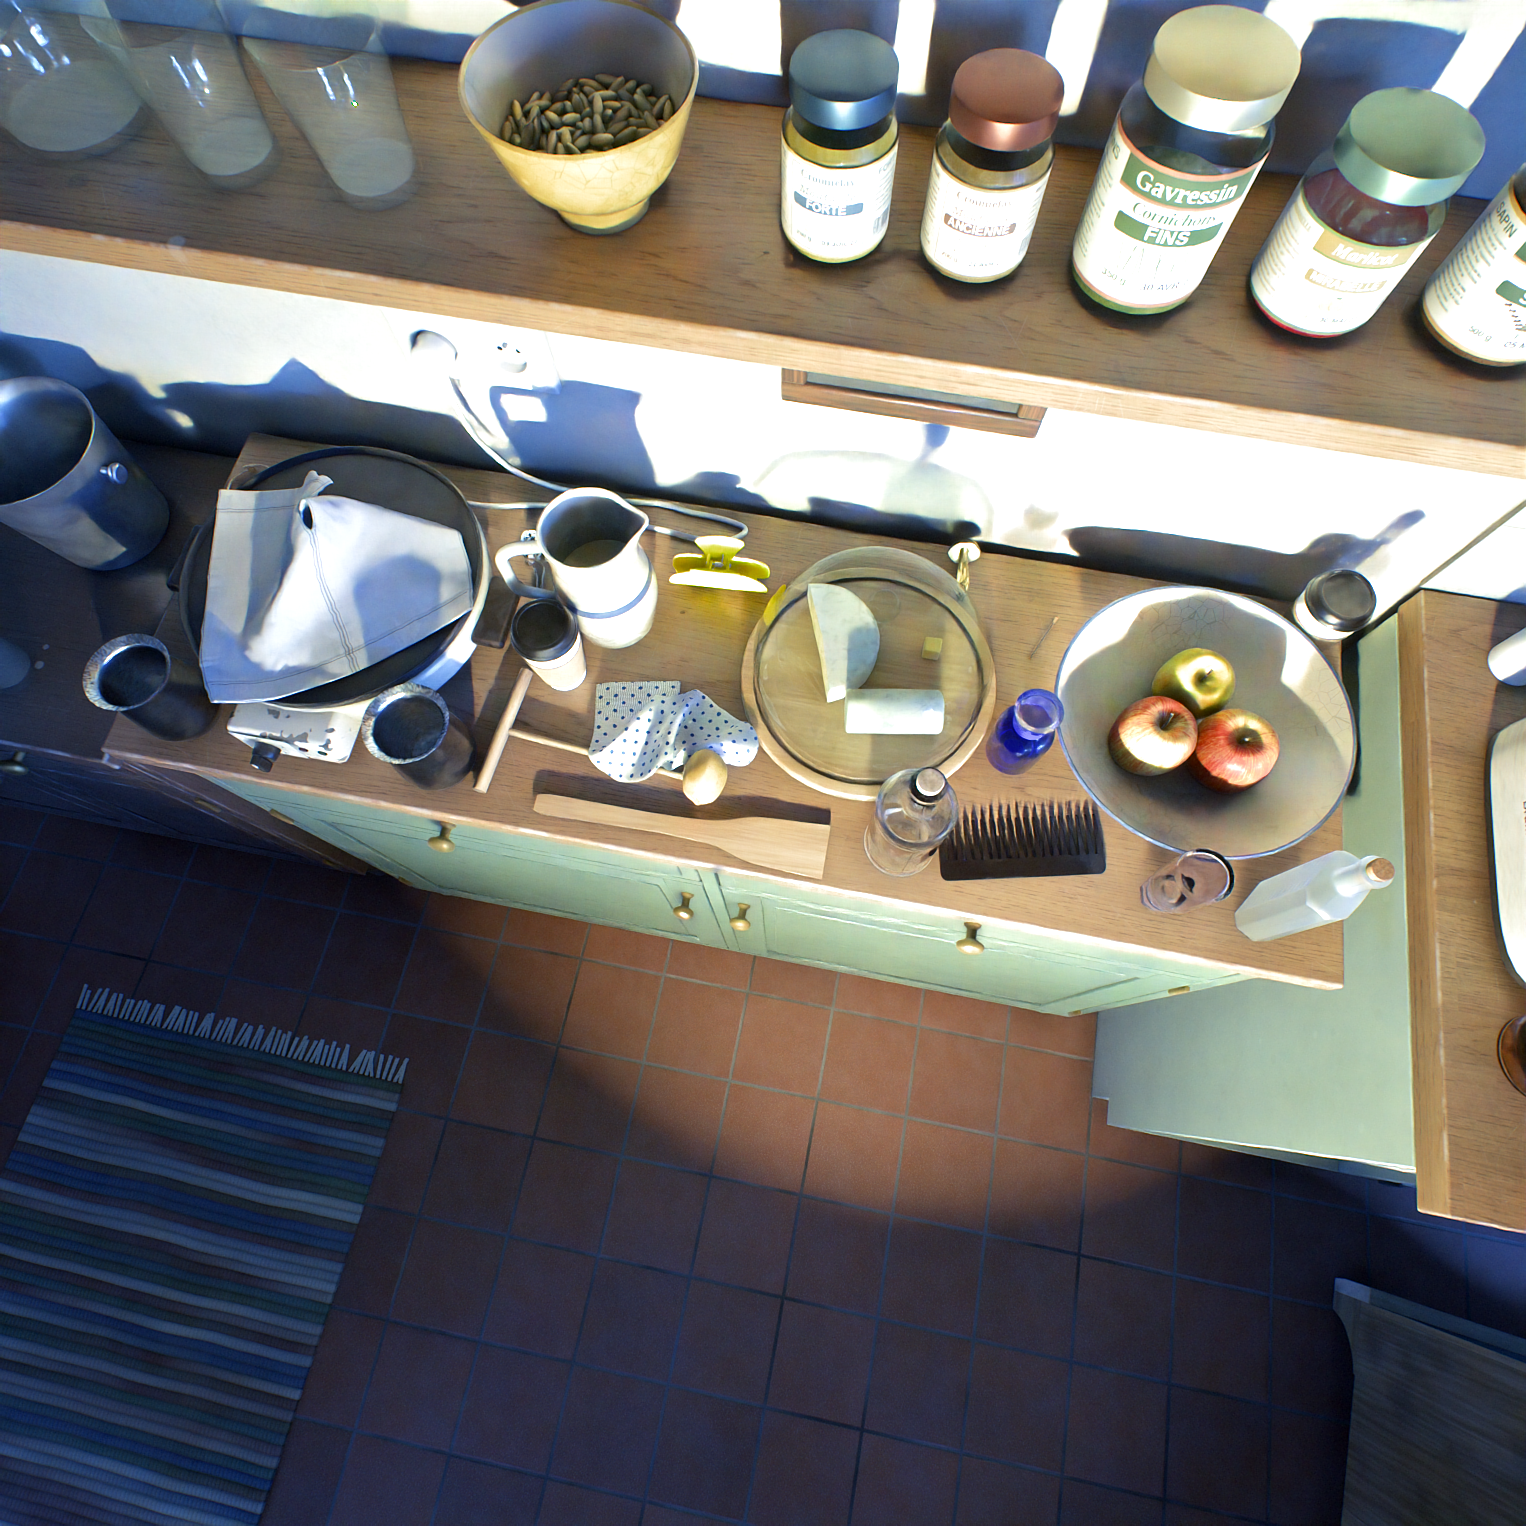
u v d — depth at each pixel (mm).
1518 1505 1077
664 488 1022
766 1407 1460
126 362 996
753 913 1197
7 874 1757
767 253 551
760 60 571
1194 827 853
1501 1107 753
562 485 1022
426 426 999
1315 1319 1497
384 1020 1663
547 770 909
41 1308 1508
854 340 528
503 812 895
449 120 590
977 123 454
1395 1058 824
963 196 486
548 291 542
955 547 962
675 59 514
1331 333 514
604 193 503
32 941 1714
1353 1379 1469
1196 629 914
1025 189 480
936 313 535
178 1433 1448
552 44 528
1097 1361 1479
